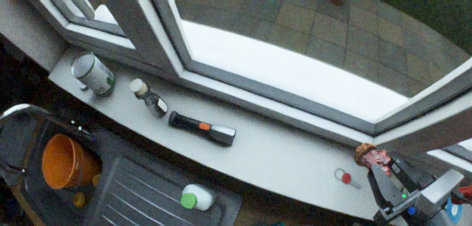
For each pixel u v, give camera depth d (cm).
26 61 73.3
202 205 39.5
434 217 17.1
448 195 16.3
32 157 53.6
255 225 47.2
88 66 38.2
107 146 57.5
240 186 54.5
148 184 54.2
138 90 32.5
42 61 46.0
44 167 52.0
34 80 63.9
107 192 52.3
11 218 94.6
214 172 55.9
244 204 52.6
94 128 59.1
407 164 27.3
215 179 55.2
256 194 53.7
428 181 22.8
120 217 49.6
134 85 32.8
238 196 53.0
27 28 36.3
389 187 24.4
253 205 52.5
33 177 53.6
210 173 55.8
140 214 50.5
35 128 58.8
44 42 44.5
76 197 61.5
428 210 15.9
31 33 38.4
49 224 44.5
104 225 48.0
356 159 34.2
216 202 52.6
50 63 49.5
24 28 35.2
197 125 41.4
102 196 51.4
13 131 53.4
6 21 28.1
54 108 62.3
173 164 56.4
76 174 54.4
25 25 35.2
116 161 56.0
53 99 64.2
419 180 24.0
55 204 56.1
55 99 63.7
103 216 49.0
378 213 21.9
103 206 50.4
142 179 54.7
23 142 52.6
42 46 44.2
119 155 56.6
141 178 54.8
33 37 39.6
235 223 50.4
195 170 56.0
